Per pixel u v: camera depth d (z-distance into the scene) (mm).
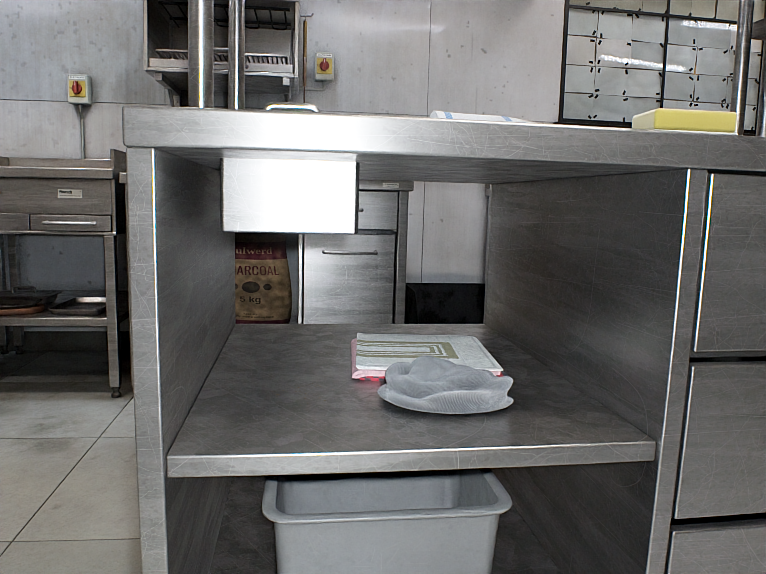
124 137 551
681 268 648
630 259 746
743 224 650
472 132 592
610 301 794
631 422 739
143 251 571
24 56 2687
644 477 708
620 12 3037
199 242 813
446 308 2789
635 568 722
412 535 740
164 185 600
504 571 937
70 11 2686
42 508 1434
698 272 658
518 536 1039
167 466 613
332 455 634
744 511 704
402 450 645
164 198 601
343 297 2333
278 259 2544
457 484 947
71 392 2297
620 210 770
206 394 808
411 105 2950
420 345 1040
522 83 3006
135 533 1345
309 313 2324
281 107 741
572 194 909
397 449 646
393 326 1288
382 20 2874
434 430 704
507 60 2979
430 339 1088
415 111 2956
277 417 733
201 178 823
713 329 663
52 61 2707
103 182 2147
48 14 2675
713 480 692
